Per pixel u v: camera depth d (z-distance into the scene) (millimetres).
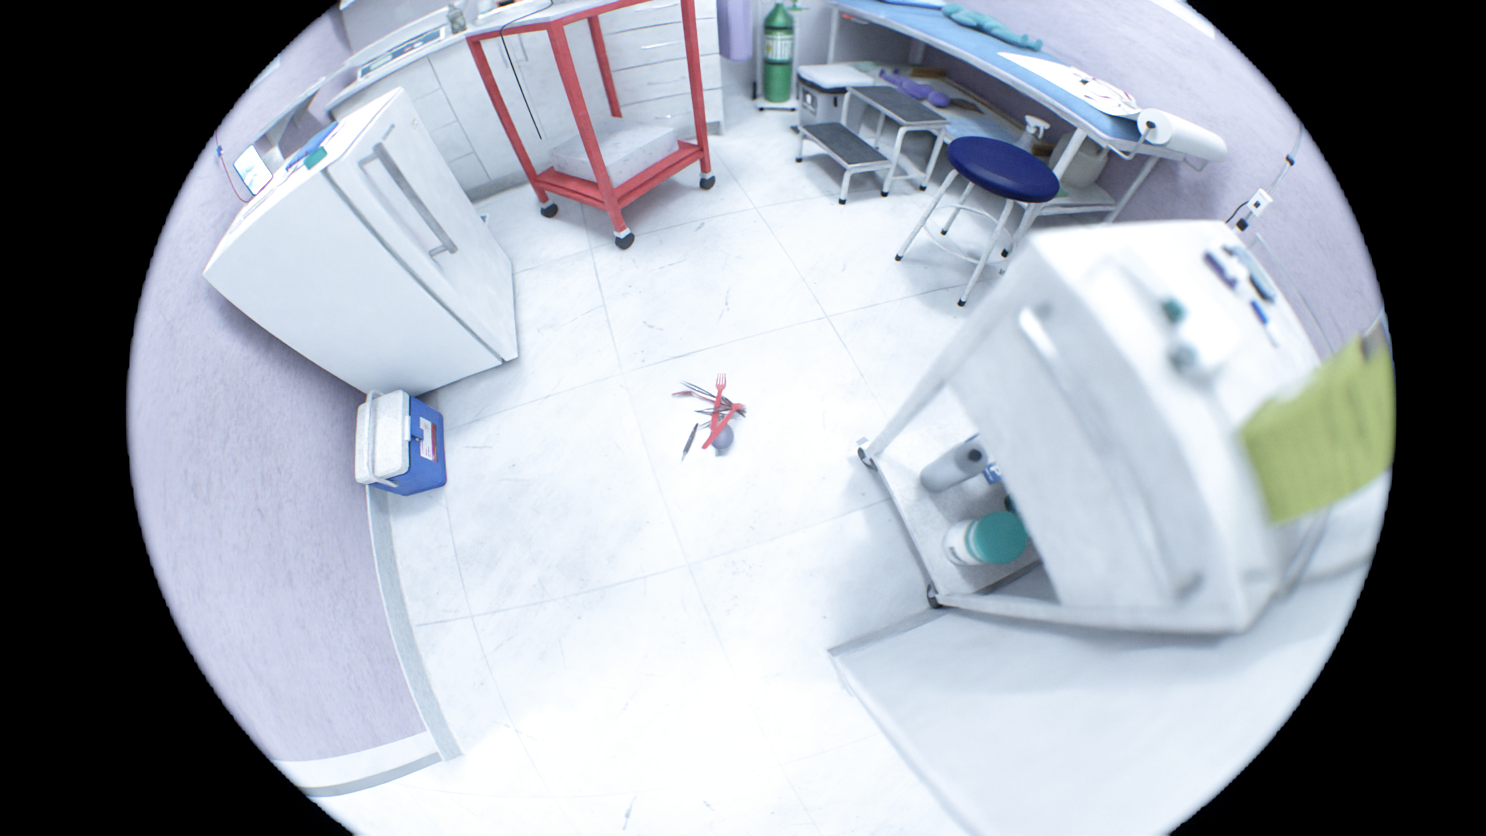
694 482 1050
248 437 534
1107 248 313
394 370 972
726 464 1069
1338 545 133
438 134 1146
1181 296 256
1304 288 604
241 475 486
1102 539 346
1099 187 1253
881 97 1252
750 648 882
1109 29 709
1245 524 201
